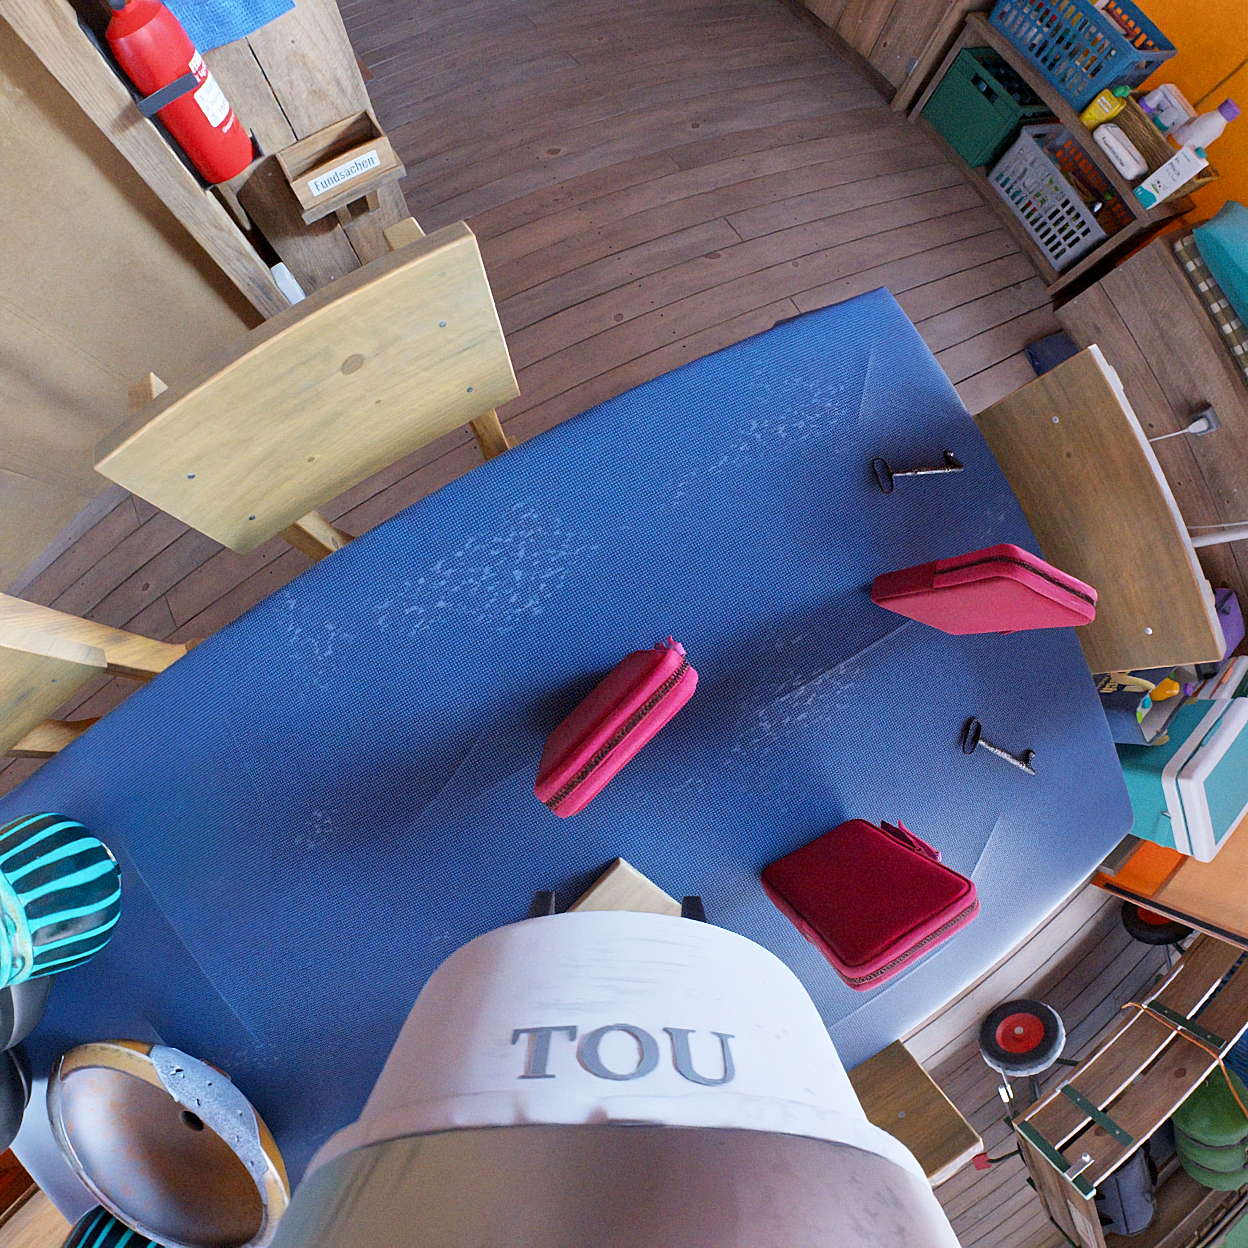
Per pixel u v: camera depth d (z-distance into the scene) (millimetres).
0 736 483
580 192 1282
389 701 436
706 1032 57
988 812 459
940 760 458
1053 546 531
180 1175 364
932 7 973
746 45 1360
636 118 1310
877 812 453
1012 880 457
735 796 447
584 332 1257
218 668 426
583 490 452
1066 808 464
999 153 1252
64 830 346
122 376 904
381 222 1076
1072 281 1281
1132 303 1082
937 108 1248
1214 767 880
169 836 417
